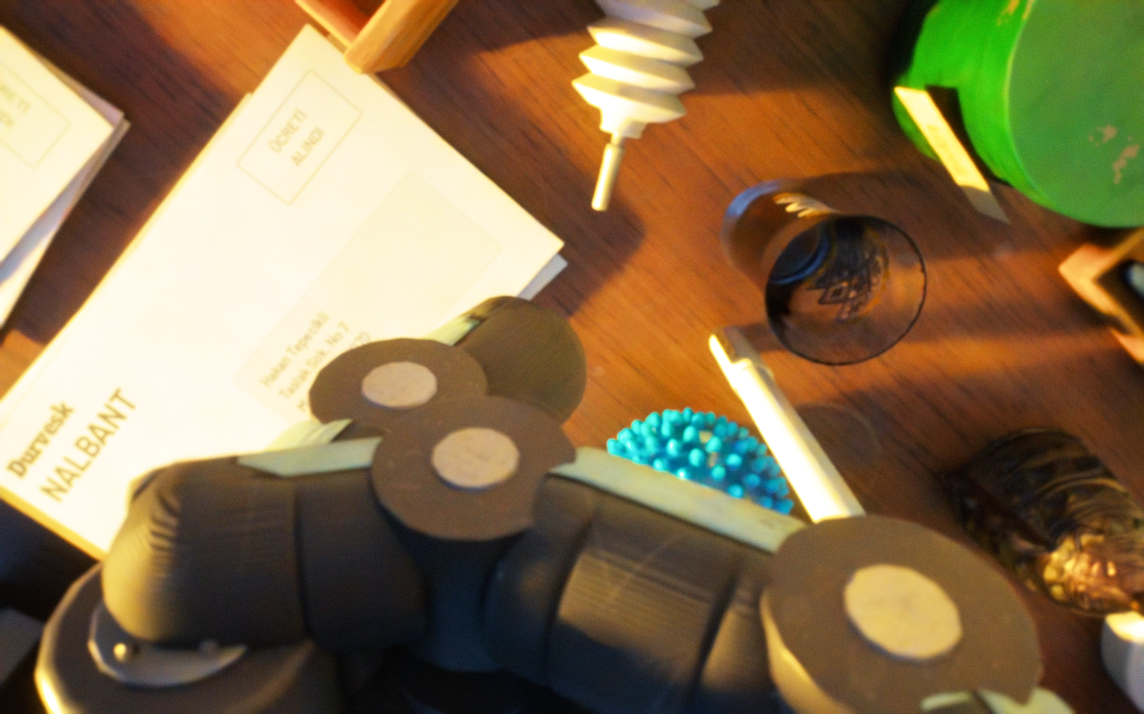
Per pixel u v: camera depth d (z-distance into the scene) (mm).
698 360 331
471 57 289
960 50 244
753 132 301
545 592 78
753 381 277
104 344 312
